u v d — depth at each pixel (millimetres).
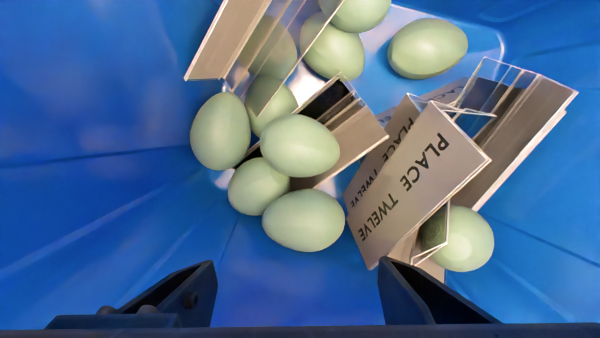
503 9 271
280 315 181
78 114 135
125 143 175
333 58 266
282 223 236
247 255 235
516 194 260
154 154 219
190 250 228
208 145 250
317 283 222
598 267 188
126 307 86
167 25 189
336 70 276
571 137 222
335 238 246
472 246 220
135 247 202
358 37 271
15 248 122
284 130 232
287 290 206
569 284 203
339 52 263
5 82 100
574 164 216
